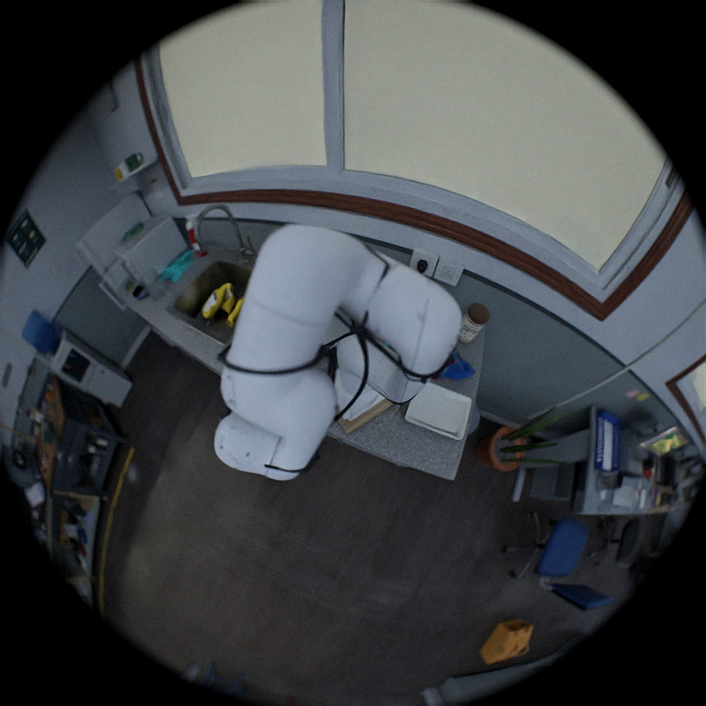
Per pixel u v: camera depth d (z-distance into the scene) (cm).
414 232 62.8
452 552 101.4
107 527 74.1
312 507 120.2
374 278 19.7
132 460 118.2
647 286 24.6
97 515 75.9
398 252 72.2
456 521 113.1
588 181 22.2
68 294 74.4
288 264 13.4
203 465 127.5
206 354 70.6
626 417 64.9
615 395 62.3
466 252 60.1
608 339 48.6
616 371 54.0
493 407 133.1
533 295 58.4
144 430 133.8
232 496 119.1
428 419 61.0
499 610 64.7
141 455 122.4
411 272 20.0
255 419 18.8
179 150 55.4
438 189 48.8
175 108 33.0
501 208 44.6
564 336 62.2
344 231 73.3
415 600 83.2
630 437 54.7
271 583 88.5
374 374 37.6
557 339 65.3
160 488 112.2
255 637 56.0
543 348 73.0
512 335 77.5
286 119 43.3
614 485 42.1
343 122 39.7
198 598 67.5
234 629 56.9
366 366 25.2
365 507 120.9
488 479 126.1
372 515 118.2
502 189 39.9
